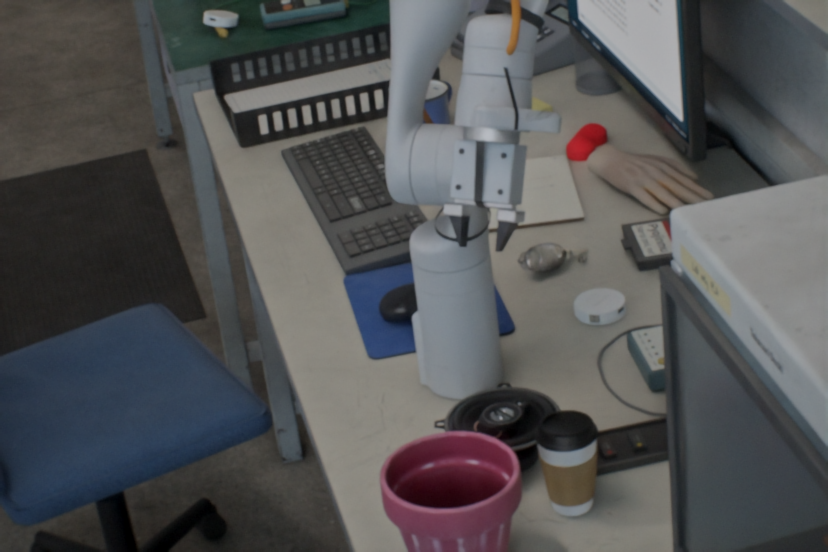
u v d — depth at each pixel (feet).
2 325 13.126
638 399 6.843
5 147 16.247
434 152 6.570
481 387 6.978
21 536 10.683
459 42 10.146
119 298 13.322
